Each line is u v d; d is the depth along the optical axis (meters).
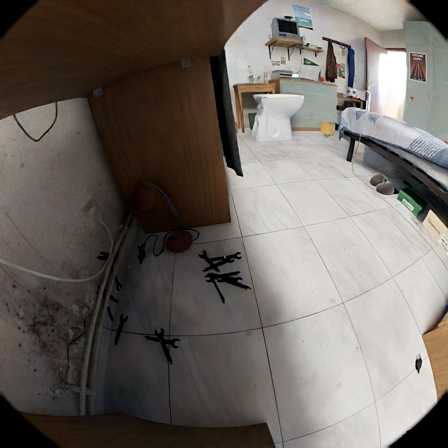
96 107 0.406
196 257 0.683
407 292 0.355
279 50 1.633
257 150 1.567
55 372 0.147
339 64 1.656
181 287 0.580
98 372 0.280
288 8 1.060
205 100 0.463
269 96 1.441
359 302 0.413
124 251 0.686
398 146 0.610
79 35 0.071
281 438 0.142
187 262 0.668
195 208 0.748
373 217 0.698
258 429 0.165
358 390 0.189
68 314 0.294
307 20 1.173
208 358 0.377
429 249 0.433
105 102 0.404
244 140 1.889
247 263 0.632
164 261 0.682
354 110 0.908
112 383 0.280
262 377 0.313
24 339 0.119
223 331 0.442
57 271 0.307
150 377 0.321
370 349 0.276
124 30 0.112
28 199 0.237
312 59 1.681
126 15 0.079
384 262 0.493
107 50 0.151
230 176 1.190
